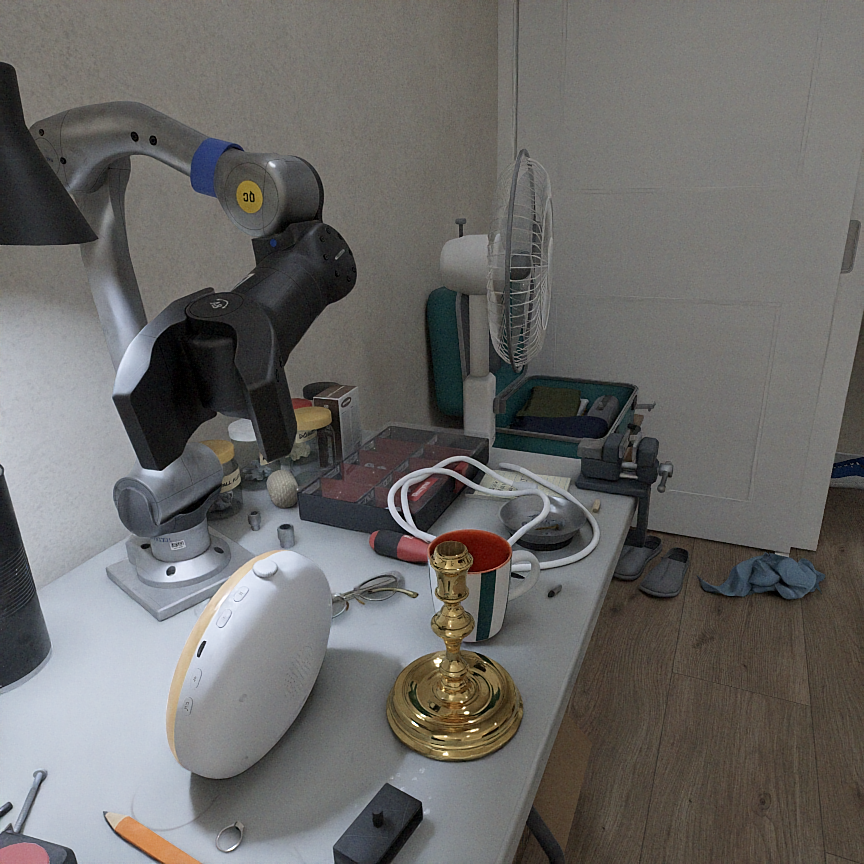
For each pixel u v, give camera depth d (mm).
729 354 2037
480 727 554
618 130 1955
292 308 527
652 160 1945
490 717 564
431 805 513
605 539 866
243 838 492
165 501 730
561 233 2118
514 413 2070
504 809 507
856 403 2592
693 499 2233
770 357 1992
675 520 2283
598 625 1877
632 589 2030
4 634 627
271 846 485
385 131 1455
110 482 906
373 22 1360
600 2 1866
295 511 964
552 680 633
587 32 1904
